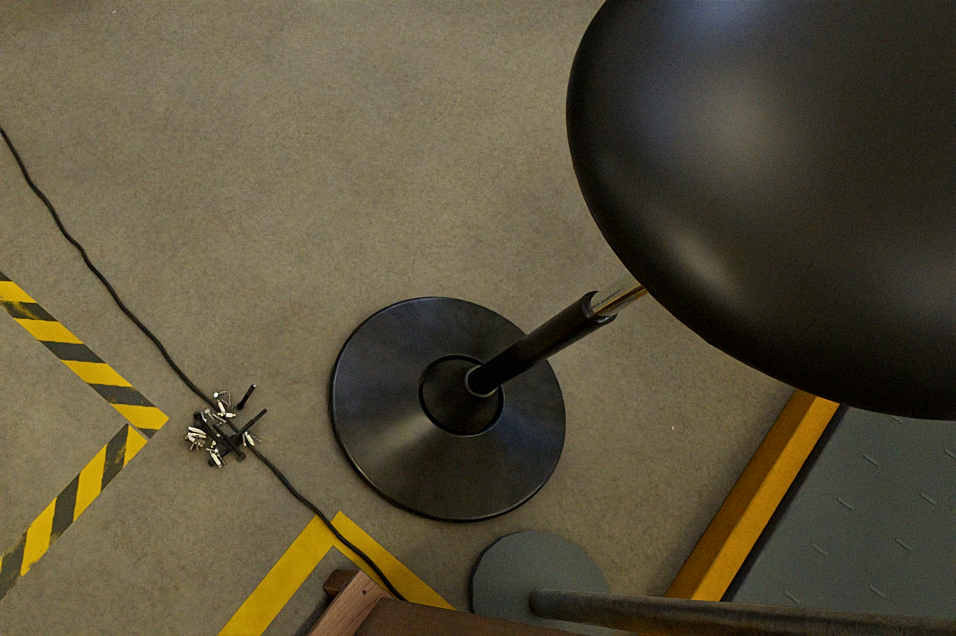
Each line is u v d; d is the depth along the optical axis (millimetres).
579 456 896
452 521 856
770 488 830
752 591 782
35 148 1062
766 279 290
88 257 1000
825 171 285
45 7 1154
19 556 863
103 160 1054
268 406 923
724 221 296
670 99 313
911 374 282
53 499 886
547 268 985
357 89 1091
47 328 963
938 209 276
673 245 307
